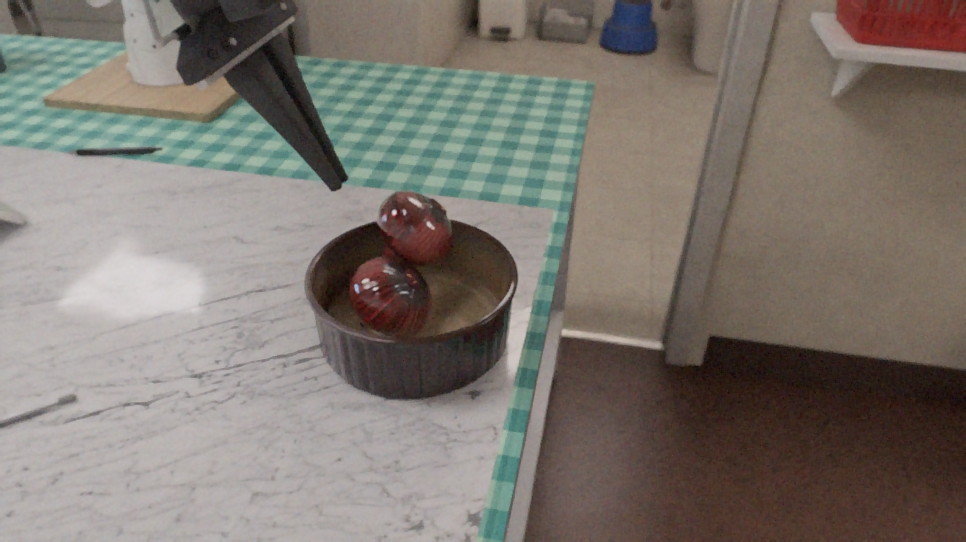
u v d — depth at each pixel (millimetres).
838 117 1296
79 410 608
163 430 592
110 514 524
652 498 1397
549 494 1404
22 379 637
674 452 1492
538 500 1392
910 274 1451
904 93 1245
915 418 1572
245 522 521
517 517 1098
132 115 1120
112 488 543
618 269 2032
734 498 1398
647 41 3517
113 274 771
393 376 604
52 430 589
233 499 537
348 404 619
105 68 1247
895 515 1364
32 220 860
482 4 3625
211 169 971
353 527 519
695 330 1651
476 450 580
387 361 593
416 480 555
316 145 582
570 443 1510
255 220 865
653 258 2079
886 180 1346
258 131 1074
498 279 706
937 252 1410
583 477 1438
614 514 1367
